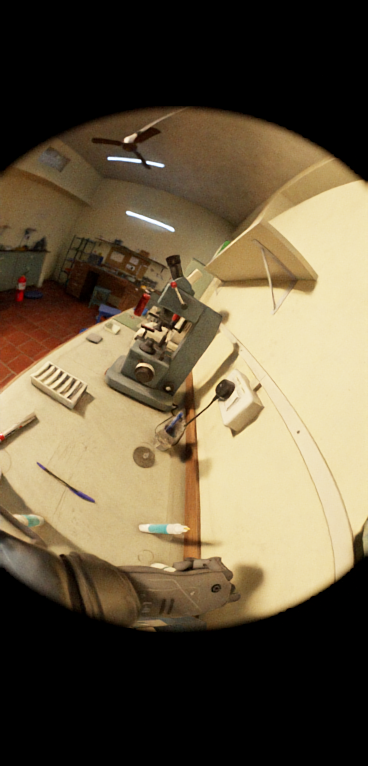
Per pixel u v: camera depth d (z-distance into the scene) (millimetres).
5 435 172
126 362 478
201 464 359
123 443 359
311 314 245
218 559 65
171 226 2345
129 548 154
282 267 316
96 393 433
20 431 212
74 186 1154
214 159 633
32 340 1282
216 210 1981
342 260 163
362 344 122
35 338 1331
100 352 592
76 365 465
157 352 519
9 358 941
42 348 1311
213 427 404
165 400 520
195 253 2647
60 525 128
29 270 1679
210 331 431
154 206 2078
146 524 197
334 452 114
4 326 1088
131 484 282
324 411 158
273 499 152
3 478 116
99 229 2300
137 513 230
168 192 1875
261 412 281
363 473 60
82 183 1224
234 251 436
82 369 469
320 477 106
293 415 195
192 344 453
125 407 456
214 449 350
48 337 1479
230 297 800
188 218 2233
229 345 556
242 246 362
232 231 2318
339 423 127
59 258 2557
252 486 200
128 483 280
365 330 118
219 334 700
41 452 217
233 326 598
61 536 110
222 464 297
